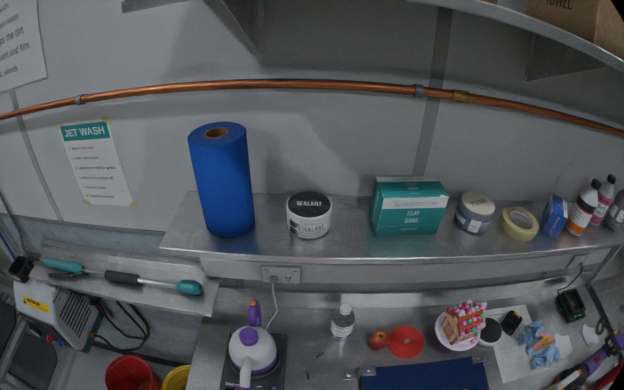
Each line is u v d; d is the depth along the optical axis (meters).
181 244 0.662
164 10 0.541
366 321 1.068
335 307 1.110
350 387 0.860
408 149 0.729
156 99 0.668
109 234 0.954
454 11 0.522
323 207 0.675
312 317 1.086
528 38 0.526
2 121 0.680
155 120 0.702
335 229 0.711
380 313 1.094
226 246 0.663
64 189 0.846
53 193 0.859
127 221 0.913
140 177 0.806
